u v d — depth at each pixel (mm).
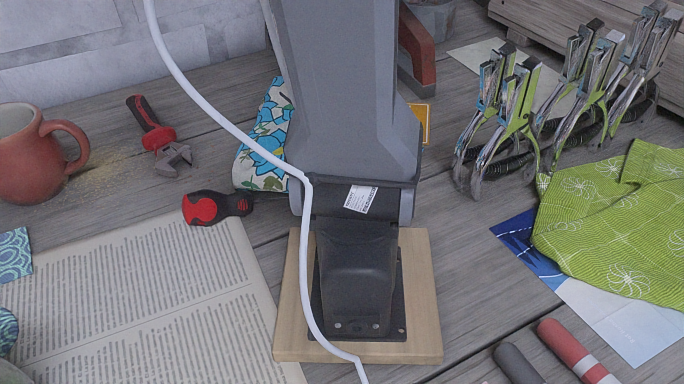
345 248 340
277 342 382
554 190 495
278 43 287
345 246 341
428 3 824
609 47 446
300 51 210
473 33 796
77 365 391
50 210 524
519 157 497
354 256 334
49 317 425
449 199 516
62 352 400
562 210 474
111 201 531
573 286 430
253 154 539
